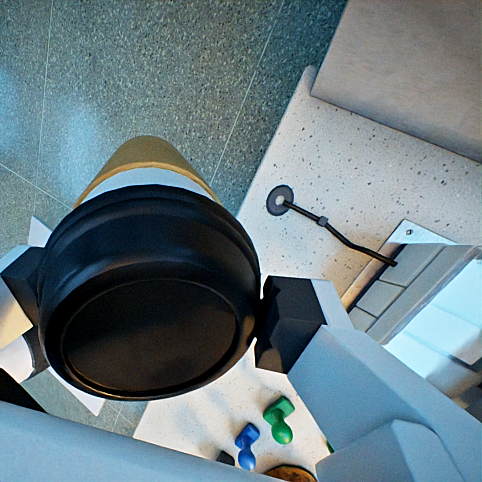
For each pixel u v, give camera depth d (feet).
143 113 3.351
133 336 0.173
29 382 6.786
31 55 3.787
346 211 0.975
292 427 1.360
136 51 3.155
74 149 3.970
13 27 3.772
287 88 2.647
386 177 0.897
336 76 0.769
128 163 0.180
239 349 0.194
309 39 2.463
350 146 0.912
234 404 1.475
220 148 3.089
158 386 0.244
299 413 1.318
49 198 4.499
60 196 4.379
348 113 0.888
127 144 0.273
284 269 1.134
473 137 0.717
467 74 0.570
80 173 4.060
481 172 0.799
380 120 0.844
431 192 0.860
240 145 2.988
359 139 0.896
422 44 0.561
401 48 0.593
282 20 2.503
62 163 4.149
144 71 3.187
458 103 0.646
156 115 3.289
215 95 2.941
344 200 0.967
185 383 0.247
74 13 3.333
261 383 1.358
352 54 0.673
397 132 0.851
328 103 0.902
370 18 0.567
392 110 0.778
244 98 2.832
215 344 0.196
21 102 4.123
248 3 2.572
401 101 0.730
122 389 0.236
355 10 0.568
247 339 0.184
